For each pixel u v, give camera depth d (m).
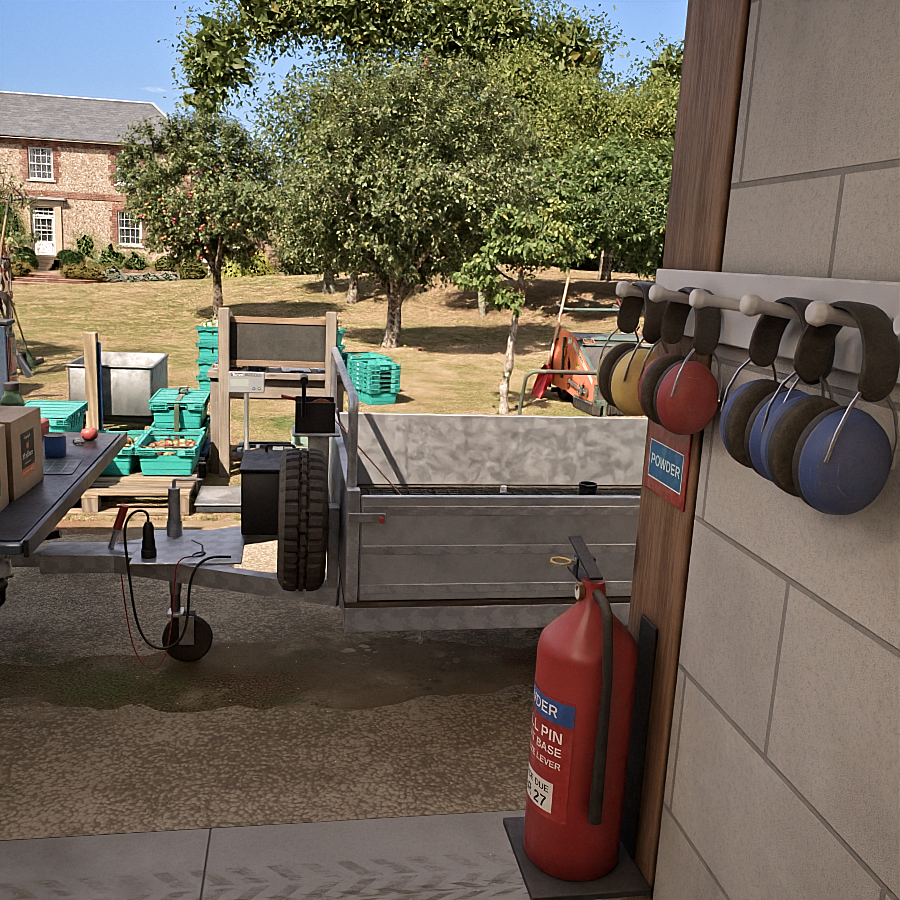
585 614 1.355
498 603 2.934
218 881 2.436
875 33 0.883
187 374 11.741
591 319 20.555
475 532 2.871
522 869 1.418
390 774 2.983
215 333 10.289
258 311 22.308
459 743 3.189
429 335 18.434
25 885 2.385
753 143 1.116
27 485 3.094
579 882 1.394
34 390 9.941
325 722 3.284
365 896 2.407
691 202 1.279
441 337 18.154
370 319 21.380
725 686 1.169
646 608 1.421
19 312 19.710
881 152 0.872
